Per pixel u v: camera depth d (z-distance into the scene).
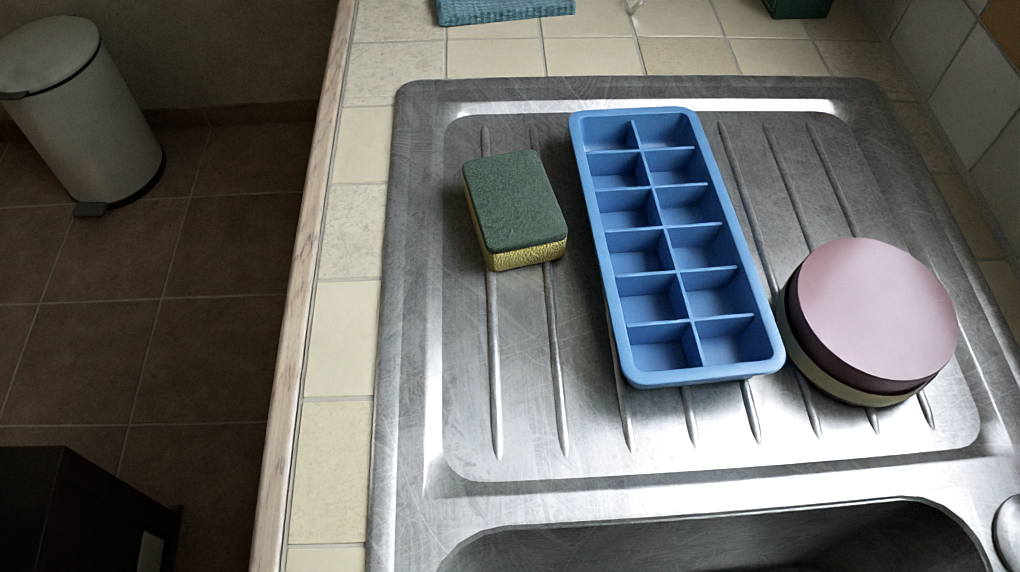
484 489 0.413
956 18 0.568
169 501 1.284
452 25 0.672
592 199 0.502
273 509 0.403
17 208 1.699
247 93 1.789
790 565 0.544
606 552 0.459
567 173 0.568
